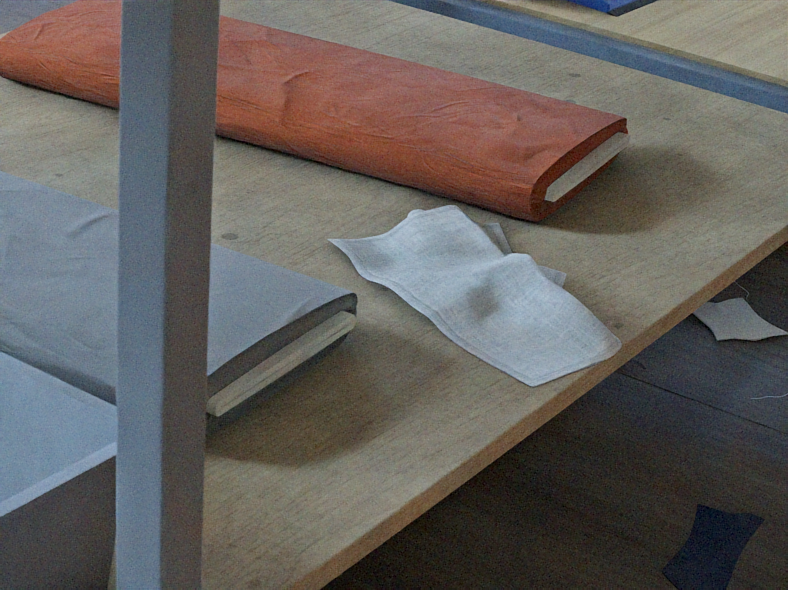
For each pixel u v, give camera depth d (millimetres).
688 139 1813
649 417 1744
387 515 1197
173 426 911
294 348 1315
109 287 1329
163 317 882
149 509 932
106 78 1751
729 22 2295
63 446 1092
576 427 1719
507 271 1458
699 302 1528
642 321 1463
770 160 1782
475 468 1278
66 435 1088
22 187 1484
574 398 1378
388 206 1622
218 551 1148
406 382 1352
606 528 1573
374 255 1525
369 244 1548
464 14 2302
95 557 1065
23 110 1764
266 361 1296
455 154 1616
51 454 1100
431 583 1487
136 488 932
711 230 1626
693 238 1608
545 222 1615
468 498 1601
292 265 1507
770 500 1628
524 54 1998
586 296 1494
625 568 1522
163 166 850
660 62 2173
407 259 1527
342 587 1474
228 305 1324
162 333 885
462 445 1280
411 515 1221
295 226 1573
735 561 1532
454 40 2022
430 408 1321
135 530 943
